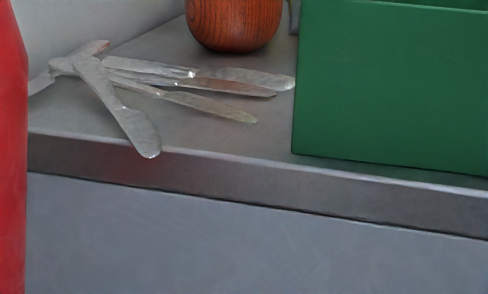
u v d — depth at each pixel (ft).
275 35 4.117
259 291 2.995
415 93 2.880
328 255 2.930
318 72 2.913
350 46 2.885
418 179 2.854
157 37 4.001
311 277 2.953
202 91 3.441
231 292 3.015
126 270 3.075
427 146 2.902
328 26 2.884
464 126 2.875
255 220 2.958
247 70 3.522
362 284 2.924
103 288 3.102
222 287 3.018
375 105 2.904
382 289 2.914
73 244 3.097
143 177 3.008
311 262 2.945
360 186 2.872
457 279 2.862
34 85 3.303
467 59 2.839
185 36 4.035
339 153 2.948
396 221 2.869
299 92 2.933
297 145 2.964
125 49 3.832
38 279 3.144
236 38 3.803
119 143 3.007
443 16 2.827
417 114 2.890
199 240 3.007
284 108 3.330
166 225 3.021
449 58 2.846
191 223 3.002
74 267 3.110
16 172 2.414
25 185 2.477
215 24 3.790
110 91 3.190
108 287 3.098
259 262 2.979
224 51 3.853
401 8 2.842
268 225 2.952
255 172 2.931
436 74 2.860
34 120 3.111
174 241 3.024
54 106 3.232
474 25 2.818
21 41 2.409
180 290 3.049
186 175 2.978
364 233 2.895
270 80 3.487
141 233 3.042
